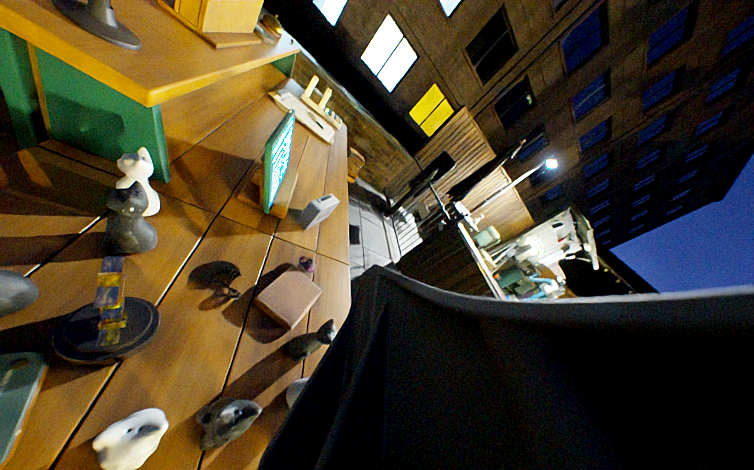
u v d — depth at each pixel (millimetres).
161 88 261
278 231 476
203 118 510
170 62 300
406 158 3457
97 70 222
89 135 284
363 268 2141
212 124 521
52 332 195
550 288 5589
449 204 4256
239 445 241
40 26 194
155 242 285
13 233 211
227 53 448
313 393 55
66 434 172
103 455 134
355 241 2327
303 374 339
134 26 289
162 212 326
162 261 290
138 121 282
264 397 285
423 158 3508
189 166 407
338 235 633
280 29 846
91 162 295
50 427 168
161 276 280
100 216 269
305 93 1104
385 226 3141
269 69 1035
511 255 5901
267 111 766
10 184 227
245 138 583
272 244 444
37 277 206
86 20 227
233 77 733
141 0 336
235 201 438
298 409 51
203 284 311
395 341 56
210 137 491
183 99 498
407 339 53
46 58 223
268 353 320
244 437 248
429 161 3572
